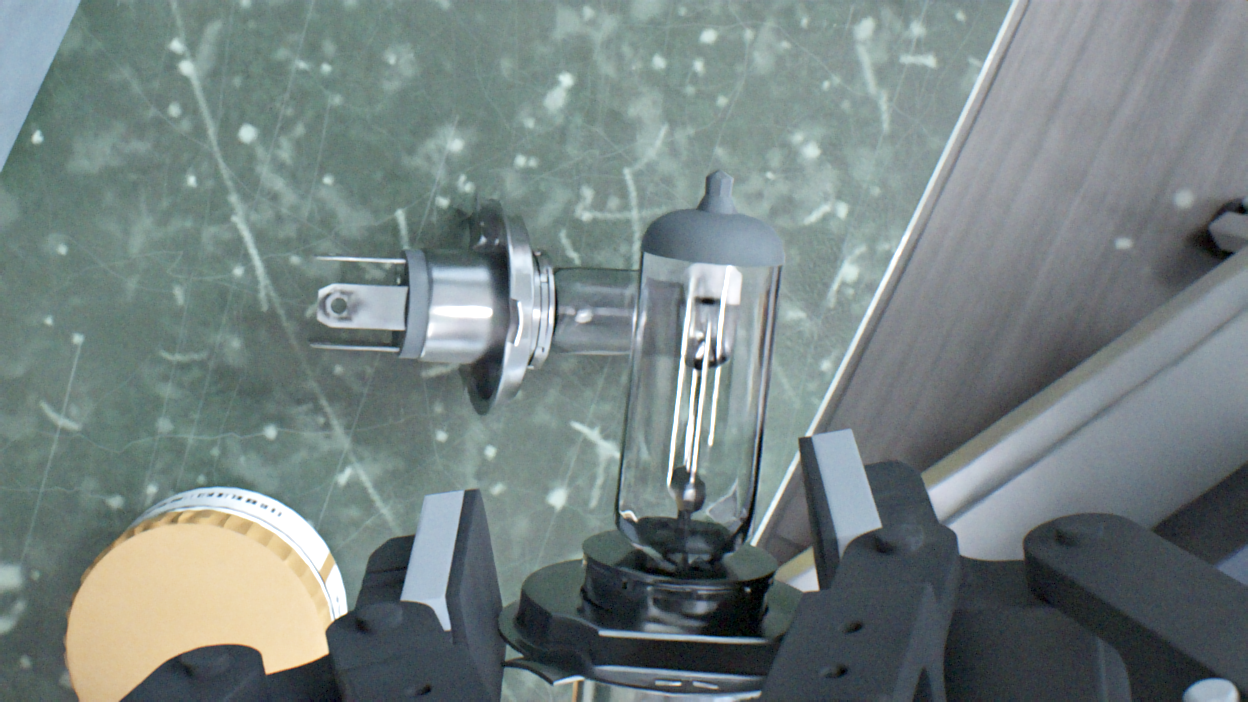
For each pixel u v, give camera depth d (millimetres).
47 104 467
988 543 1049
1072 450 1046
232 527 422
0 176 468
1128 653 192
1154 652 187
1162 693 187
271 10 463
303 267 460
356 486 458
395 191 459
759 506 448
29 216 467
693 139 452
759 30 451
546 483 453
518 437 454
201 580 420
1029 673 210
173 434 462
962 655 213
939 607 204
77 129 466
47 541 464
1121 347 1067
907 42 448
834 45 449
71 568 464
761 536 1210
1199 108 1190
